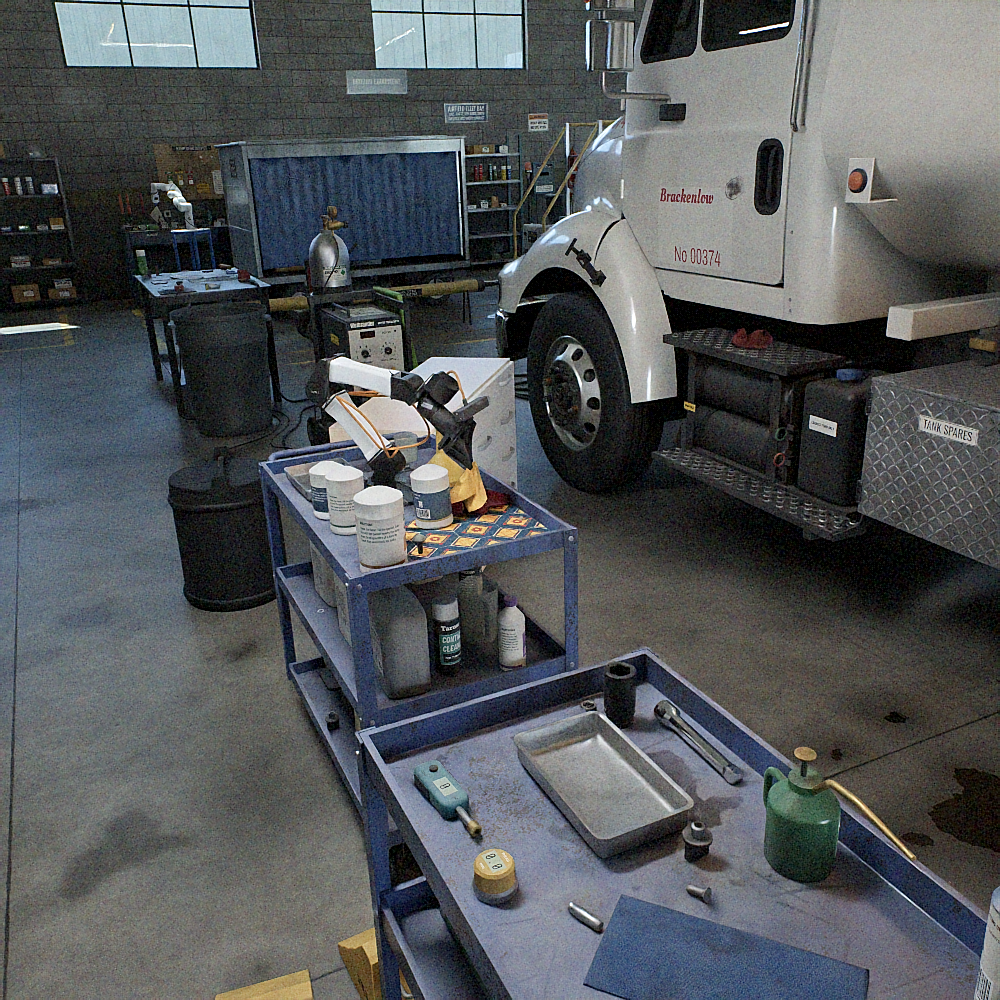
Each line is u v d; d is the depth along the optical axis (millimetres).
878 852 1228
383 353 5187
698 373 3914
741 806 1366
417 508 2301
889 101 2682
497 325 5410
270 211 9936
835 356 3468
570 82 14358
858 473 3286
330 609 2678
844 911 1178
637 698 1640
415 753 1514
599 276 4289
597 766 1453
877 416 2960
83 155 11880
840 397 3208
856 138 2824
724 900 1200
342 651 2449
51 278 12148
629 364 4192
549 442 5112
